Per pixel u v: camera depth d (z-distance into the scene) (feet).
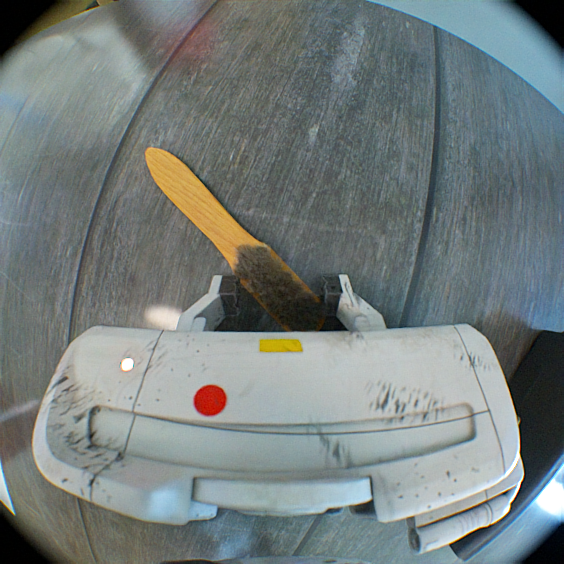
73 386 0.239
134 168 0.539
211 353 0.297
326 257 0.535
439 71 0.533
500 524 0.236
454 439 0.214
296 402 0.254
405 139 0.534
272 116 0.537
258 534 0.535
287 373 0.280
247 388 0.266
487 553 0.524
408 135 0.534
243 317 0.536
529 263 0.530
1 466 0.543
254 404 0.252
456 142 0.532
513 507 0.241
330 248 0.535
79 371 0.258
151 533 0.538
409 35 0.534
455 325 0.331
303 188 0.536
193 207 0.498
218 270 0.537
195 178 0.499
